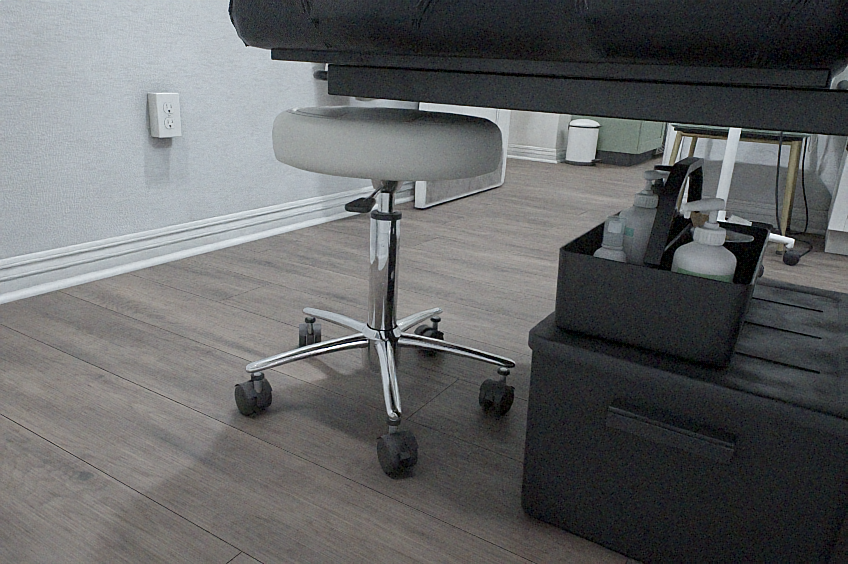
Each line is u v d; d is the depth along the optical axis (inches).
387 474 35.76
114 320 54.44
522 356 51.78
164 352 49.05
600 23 20.63
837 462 24.59
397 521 32.10
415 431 40.16
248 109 77.61
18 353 47.66
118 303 58.19
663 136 191.23
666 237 28.56
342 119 33.60
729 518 27.40
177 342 50.89
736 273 31.74
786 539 26.37
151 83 65.95
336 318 46.48
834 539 25.74
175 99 67.05
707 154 109.18
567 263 29.58
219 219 76.89
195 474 34.89
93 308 56.75
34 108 56.84
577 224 100.18
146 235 68.76
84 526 30.69
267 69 78.91
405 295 64.33
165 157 69.11
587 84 27.05
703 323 27.18
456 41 25.78
